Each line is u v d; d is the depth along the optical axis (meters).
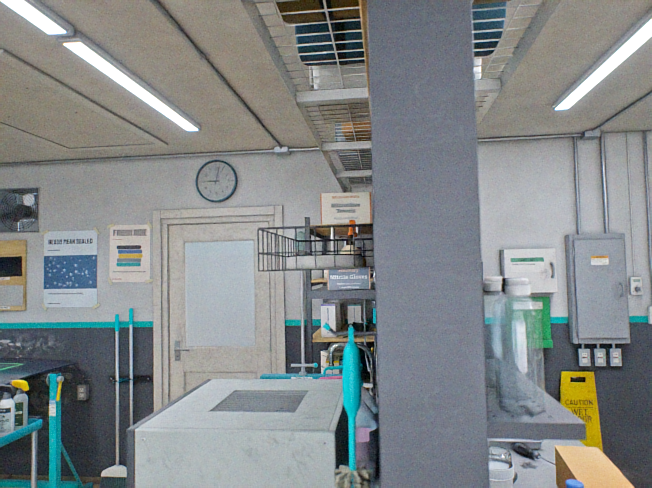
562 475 1.467
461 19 0.558
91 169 3.849
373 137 0.564
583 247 3.293
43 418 3.805
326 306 2.880
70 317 3.816
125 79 2.194
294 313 3.613
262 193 3.681
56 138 3.193
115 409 3.741
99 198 3.831
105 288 3.793
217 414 0.895
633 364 3.329
